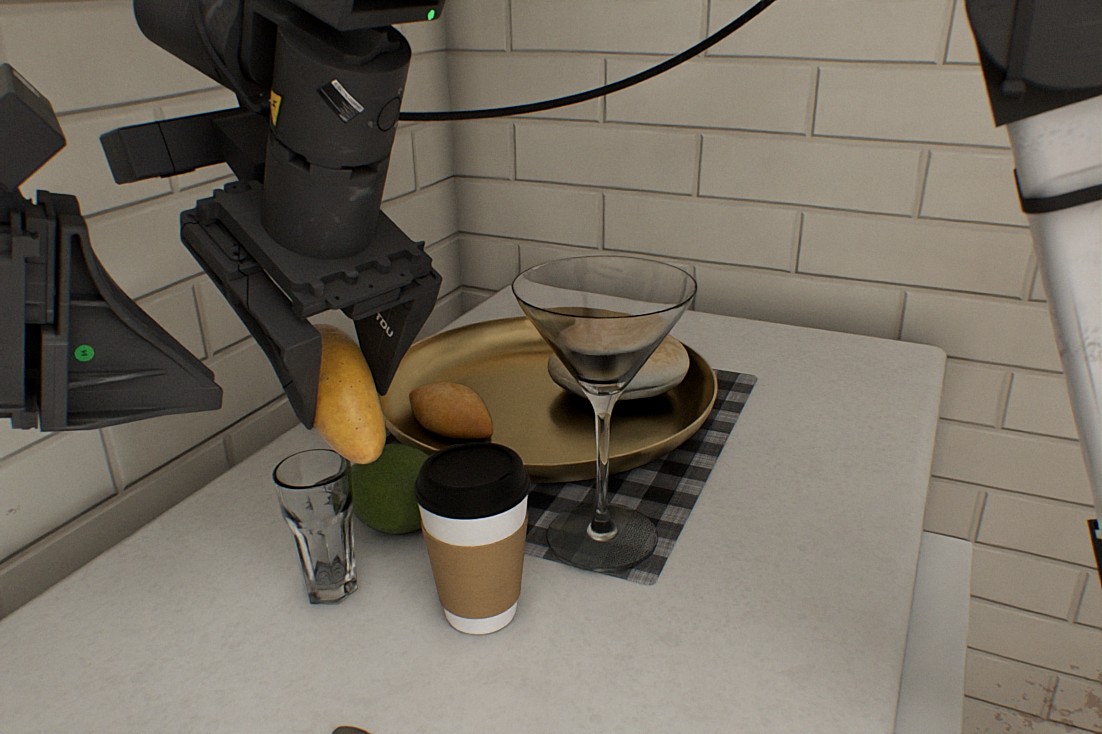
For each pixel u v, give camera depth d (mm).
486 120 1058
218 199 434
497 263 1134
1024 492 956
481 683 483
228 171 767
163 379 440
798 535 602
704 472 676
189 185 731
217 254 432
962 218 873
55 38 605
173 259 729
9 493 630
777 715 459
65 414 403
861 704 465
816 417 757
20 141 332
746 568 571
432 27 1011
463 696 475
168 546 604
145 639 520
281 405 882
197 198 741
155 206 703
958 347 925
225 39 371
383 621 531
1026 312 882
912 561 581
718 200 974
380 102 375
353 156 388
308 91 364
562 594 550
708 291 1022
